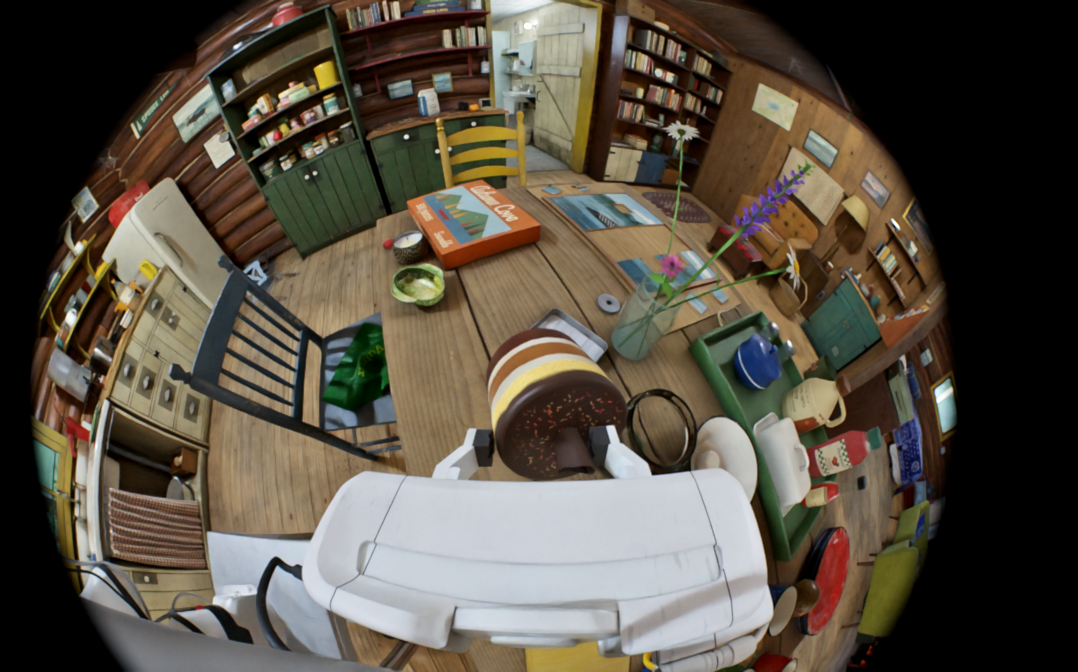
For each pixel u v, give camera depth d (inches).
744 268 54.28
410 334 16.98
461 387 15.29
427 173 61.36
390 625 2.15
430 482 4.58
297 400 25.03
